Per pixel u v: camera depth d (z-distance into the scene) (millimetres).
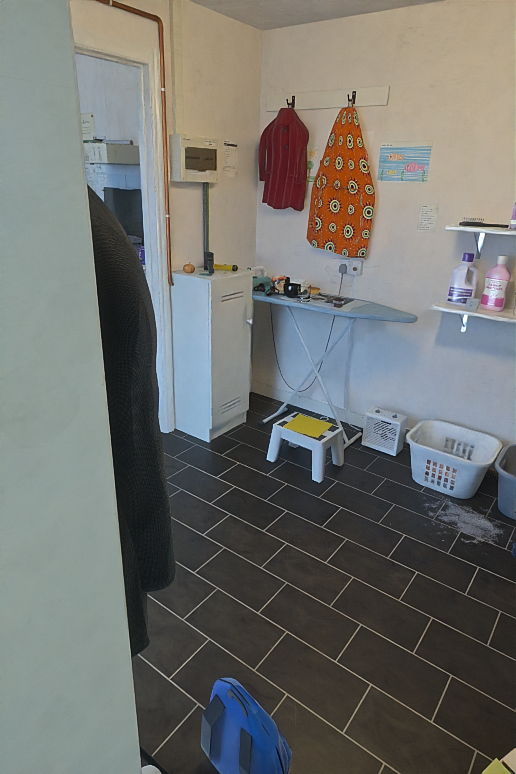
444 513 2521
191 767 1401
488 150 2461
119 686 509
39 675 417
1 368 321
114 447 548
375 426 3123
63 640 428
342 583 2060
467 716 1561
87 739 490
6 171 292
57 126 310
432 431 2925
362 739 1486
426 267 2808
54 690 435
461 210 2614
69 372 363
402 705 1587
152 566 651
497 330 2681
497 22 2290
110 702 504
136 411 547
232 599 1963
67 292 345
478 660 1746
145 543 632
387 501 2600
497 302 2513
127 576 633
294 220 3224
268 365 3714
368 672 1690
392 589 2038
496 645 1806
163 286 2859
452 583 2080
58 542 396
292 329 3487
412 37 2514
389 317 2657
